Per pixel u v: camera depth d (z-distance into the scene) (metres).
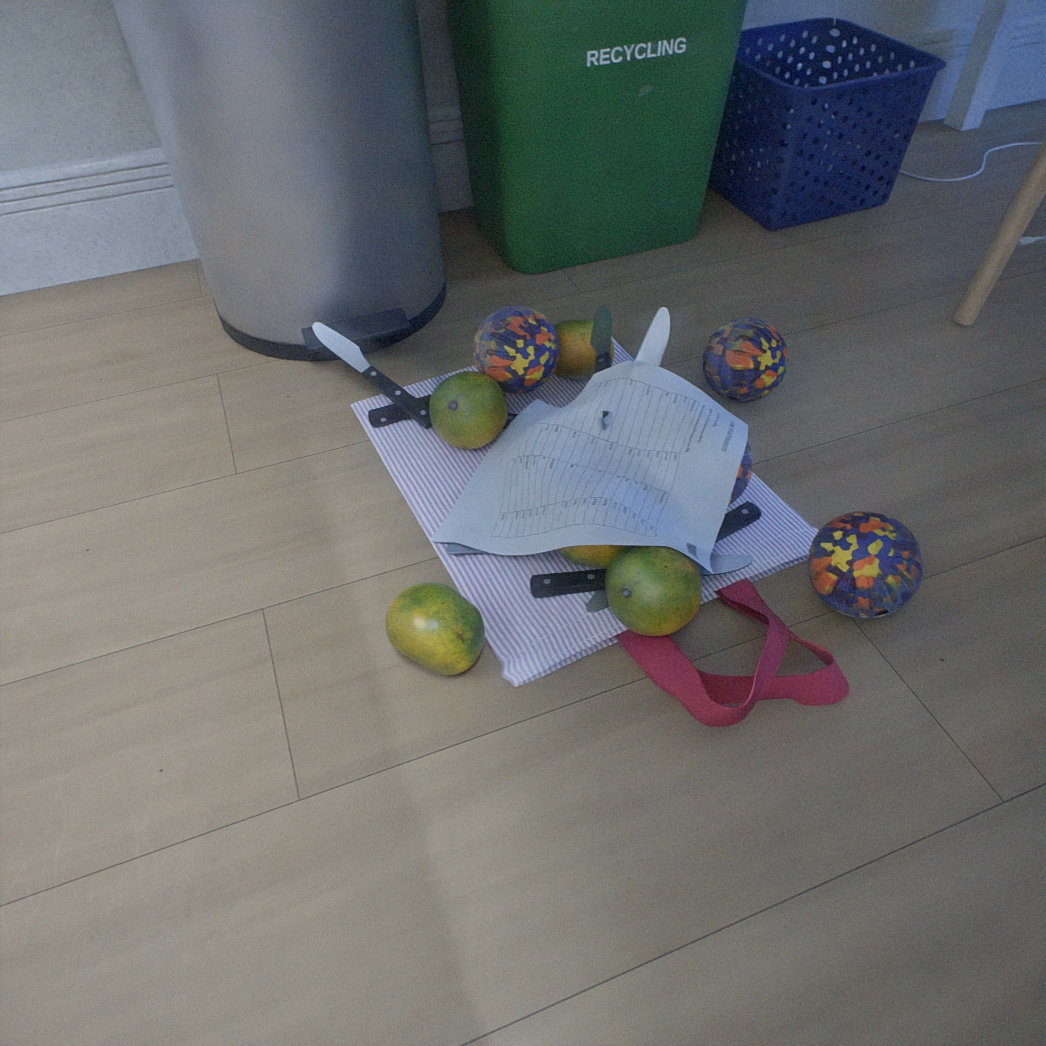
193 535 0.772
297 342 0.950
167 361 0.974
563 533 0.674
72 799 0.589
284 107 0.761
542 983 0.500
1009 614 0.690
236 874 0.550
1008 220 0.903
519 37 0.872
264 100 0.754
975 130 1.422
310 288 0.898
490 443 0.839
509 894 0.537
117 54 0.969
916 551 0.639
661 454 0.721
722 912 0.527
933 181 1.282
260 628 0.694
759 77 1.066
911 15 1.320
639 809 0.576
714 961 0.507
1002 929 0.517
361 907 0.533
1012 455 0.830
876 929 0.518
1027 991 0.492
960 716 0.623
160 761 0.609
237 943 0.519
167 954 0.516
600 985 0.499
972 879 0.539
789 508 0.778
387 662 0.667
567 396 0.892
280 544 0.762
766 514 0.767
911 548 0.636
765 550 0.729
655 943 0.515
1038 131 1.414
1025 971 0.500
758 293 1.058
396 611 0.618
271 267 0.879
